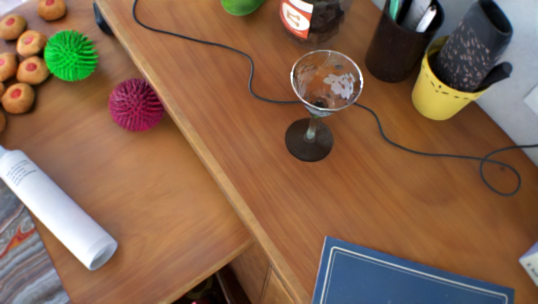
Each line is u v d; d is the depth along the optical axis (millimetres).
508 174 560
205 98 592
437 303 478
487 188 550
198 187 648
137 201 634
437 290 485
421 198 540
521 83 528
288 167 550
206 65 617
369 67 616
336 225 519
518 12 480
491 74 493
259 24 656
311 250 504
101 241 562
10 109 678
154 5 664
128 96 628
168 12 658
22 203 622
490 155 545
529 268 494
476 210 536
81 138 676
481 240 518
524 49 499
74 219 572
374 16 674
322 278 485
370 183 546
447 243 515
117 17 649
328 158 559
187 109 583
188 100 589
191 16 657
